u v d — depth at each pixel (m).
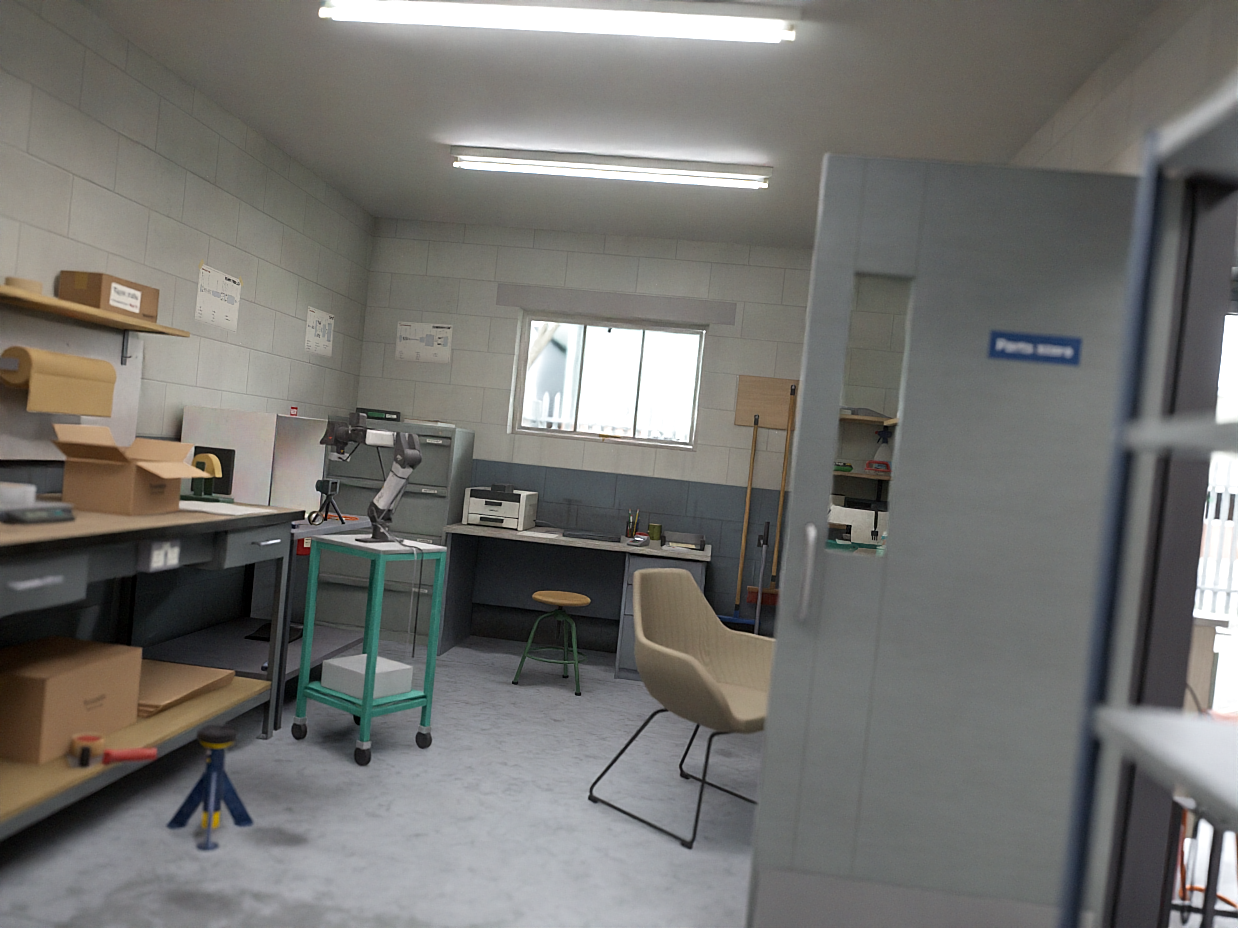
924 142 3.728
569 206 5.275
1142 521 2.272
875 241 2.334
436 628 3.699
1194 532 2.309
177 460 3.161
